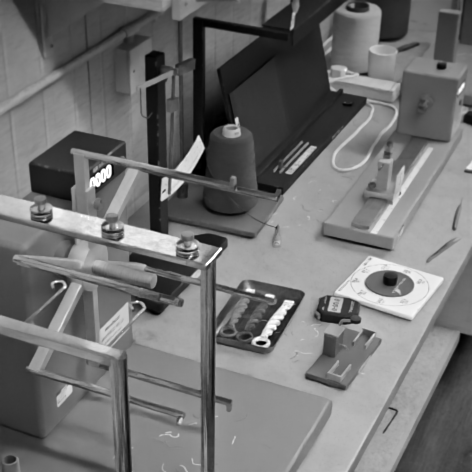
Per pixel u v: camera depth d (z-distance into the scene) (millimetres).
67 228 1111
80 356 943
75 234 1106
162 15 2139
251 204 2146
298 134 2437
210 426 1181
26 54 1743
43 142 1854
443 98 2357
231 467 1496
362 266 2007
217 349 1804
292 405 1612
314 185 2304
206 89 2417
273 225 2157
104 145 1502
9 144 1762
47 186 1462
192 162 1958
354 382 1736
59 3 1732
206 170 2134
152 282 1406
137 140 2172
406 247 2095
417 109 2394
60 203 1455
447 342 2938
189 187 2251
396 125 2570
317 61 2599
